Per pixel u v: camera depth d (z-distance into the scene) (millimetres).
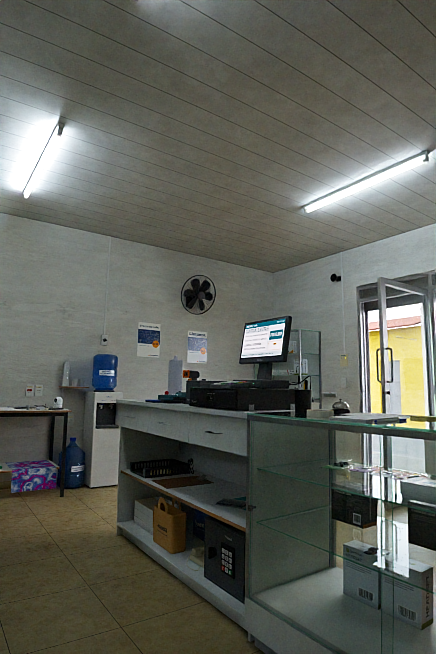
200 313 5317
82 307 4627
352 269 5148
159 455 3094
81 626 1711
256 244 5112
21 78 2313
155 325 5120
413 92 2369
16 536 2723
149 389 4977
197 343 5439
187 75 2299
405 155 3046
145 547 2552
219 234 4798
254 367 5903
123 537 2799
